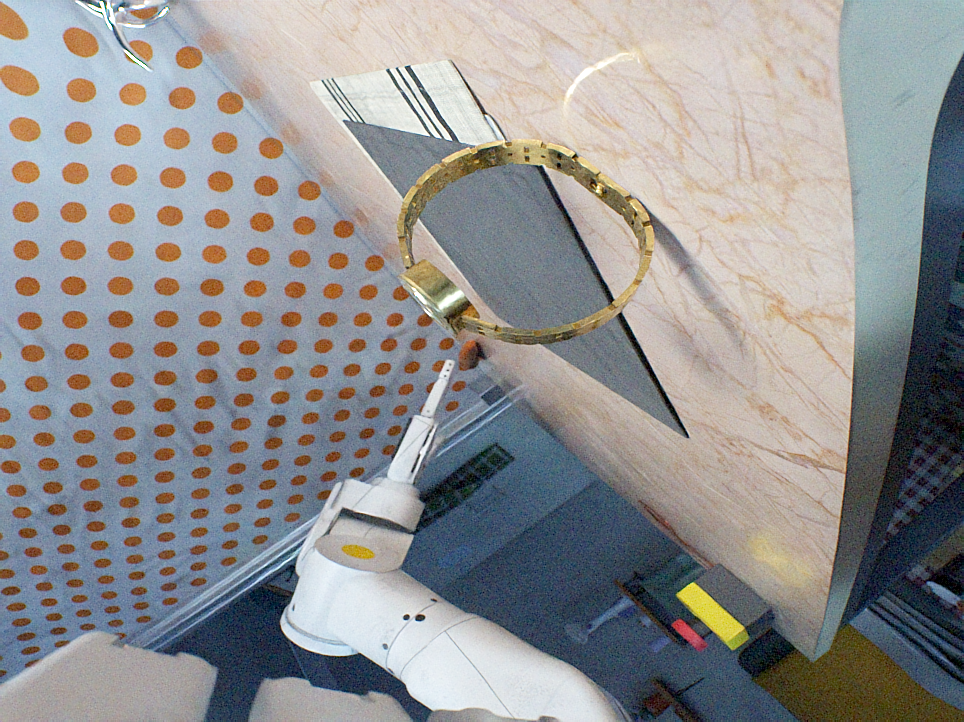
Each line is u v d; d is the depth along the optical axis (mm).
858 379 135
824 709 1566
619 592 2409
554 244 210
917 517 584
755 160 102
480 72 157
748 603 521
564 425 660
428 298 140
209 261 651
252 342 734
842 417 151
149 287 637
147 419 731
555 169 162
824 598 320
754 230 120
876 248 104
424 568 2472
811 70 75
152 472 781
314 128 412
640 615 2317
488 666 397
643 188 141
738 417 213
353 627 465
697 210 131
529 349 443
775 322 142
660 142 121
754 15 75
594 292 218
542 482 2490
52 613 841
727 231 128
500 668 391
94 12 369
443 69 169
